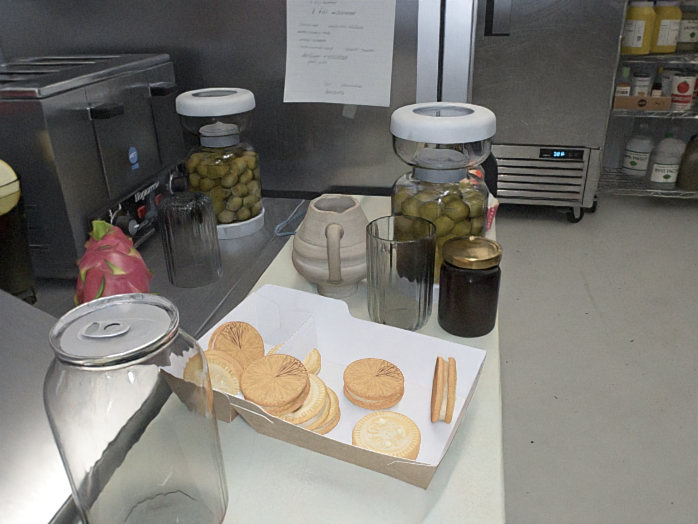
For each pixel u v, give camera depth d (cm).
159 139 85.1
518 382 197.4
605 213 334.9
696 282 257.9
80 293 57.9
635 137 348.5
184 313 63.9
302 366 43.6
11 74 73.7
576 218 320.3
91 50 94.7
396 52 85.3
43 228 67.0
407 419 43.4
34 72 73.1
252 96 77.8
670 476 158.3
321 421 43.0
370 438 41.8
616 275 265.7
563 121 290.2
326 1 84.0
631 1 300.4
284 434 42.5
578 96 283.7
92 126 69.8
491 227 80.5
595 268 272.5
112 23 92.0
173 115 88.8
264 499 39.0
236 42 89.4
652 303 242.3
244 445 43.7
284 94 89.2
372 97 88.5
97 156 70.5
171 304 32.1
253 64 90.4
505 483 158.0
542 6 269.9
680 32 310.9
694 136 360.0
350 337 51.1
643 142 342.3
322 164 95.3
